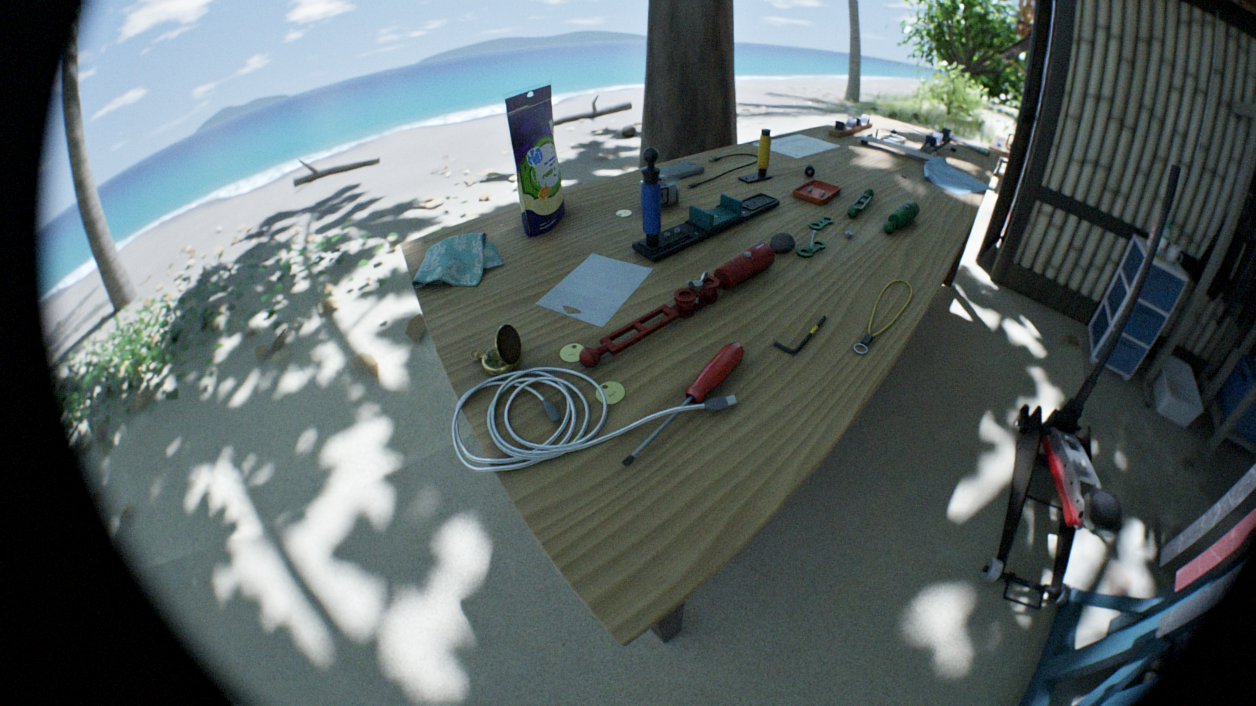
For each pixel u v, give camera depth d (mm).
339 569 576
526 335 475
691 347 470
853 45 8816
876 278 603
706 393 392
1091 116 1261
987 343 1506
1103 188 1346
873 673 482
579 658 557
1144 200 1121
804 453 336
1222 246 619
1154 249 621
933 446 1082
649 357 453
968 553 715
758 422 371
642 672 540
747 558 823
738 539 262
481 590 672
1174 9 655
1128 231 1225
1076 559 543
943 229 771
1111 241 1323
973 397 1243
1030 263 1756
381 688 323
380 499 828
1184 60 714
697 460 333
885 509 909
